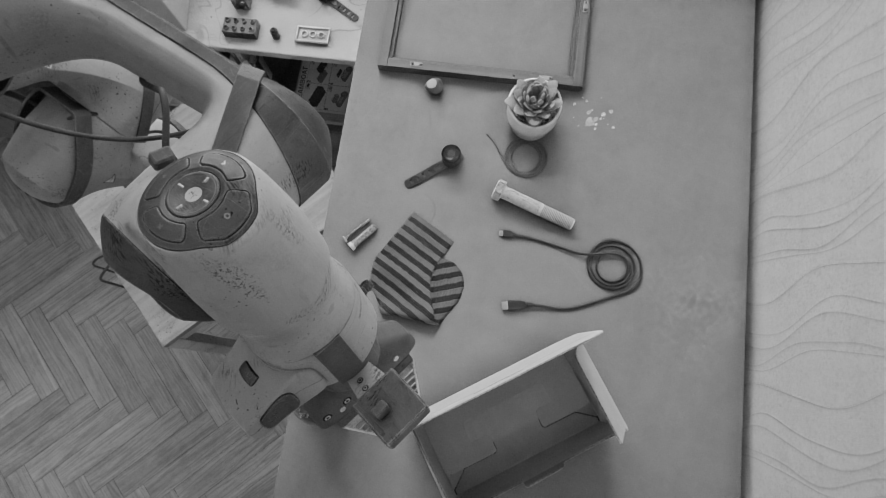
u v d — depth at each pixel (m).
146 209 0.332
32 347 1.682
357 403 0.447
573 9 0.999
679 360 0.866
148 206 0.333
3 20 0.390
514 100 0.887
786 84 0.887
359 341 0.432
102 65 0.702
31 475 1.605
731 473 0.829
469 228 0.922
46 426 1.632
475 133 0.957
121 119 0.742
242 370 0.435
